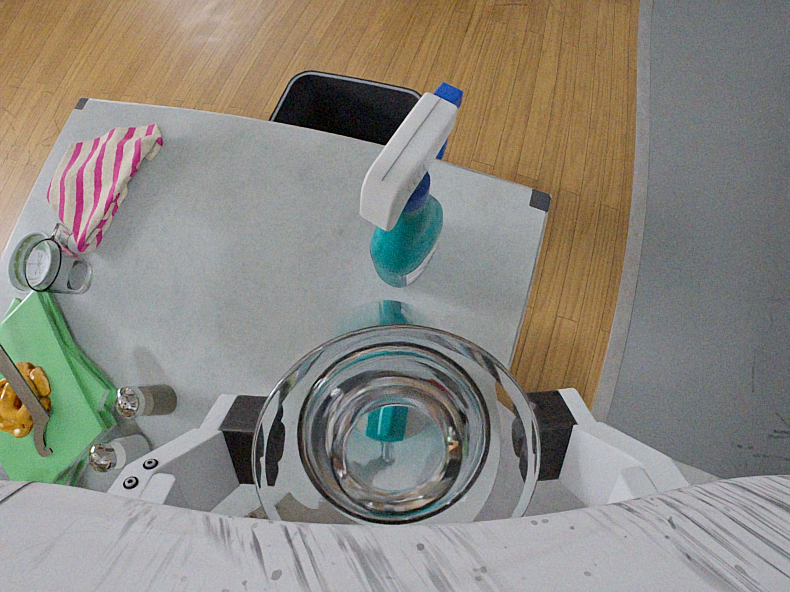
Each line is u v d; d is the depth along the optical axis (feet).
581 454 0.271
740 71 4.256
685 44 4.367
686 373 3.623
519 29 4.456
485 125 4.201
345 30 4.547
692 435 3.498
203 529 0.166
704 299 3.747
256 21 4.680
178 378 1.432
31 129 4.633
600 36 4.416
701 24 4.420
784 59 4.255
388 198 0.762
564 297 3.837
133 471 0.227
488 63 4.359
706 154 4.052
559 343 3.762
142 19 4.883
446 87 0.780
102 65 4.758
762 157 4.016
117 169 1.541
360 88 2.729
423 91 4.312
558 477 0.297
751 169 3.993
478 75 4.329
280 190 1.543
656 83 4.257
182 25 4.782
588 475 0.266
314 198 1.529
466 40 4.438
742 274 3.767
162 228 1.545
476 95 4.277
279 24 4.637
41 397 1.300
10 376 1.235
